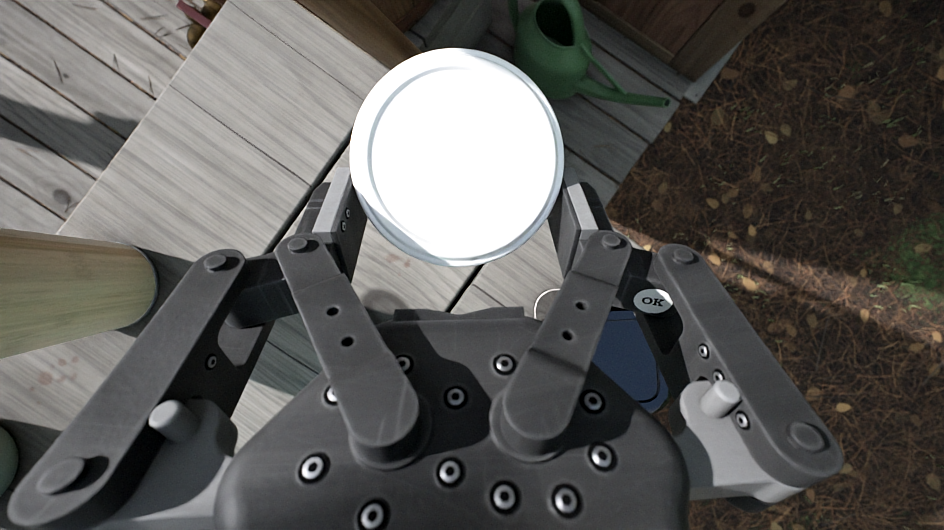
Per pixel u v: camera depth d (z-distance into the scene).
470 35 1.035
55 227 1.133
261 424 0.306
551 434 0.065
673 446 0.073
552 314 0.086
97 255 0.268
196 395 0.085
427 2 0.747
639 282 0.110
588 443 0.072
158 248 0.310
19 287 0.218
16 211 1.136
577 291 0.091
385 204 0.129
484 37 1.115
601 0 1.051
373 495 0.065
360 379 0.071
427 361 0.083
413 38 0.785
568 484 0.067
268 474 0.067
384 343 0.079
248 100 0.311
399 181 0.128
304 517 0.063
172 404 0.074
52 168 1.136
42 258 0.234
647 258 0.115
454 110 0.127
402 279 0.306
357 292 0.306
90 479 0.065
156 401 0.074
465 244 0.130
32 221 1.135
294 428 0.072
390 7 0.674
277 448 0.070
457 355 0.085
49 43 1.141
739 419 0.080
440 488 0.066
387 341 0.086
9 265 0.217
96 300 0.260
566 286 0.092
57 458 0.067
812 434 0.073
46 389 0.310
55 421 0.310
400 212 0.129
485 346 0.086
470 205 0.129
